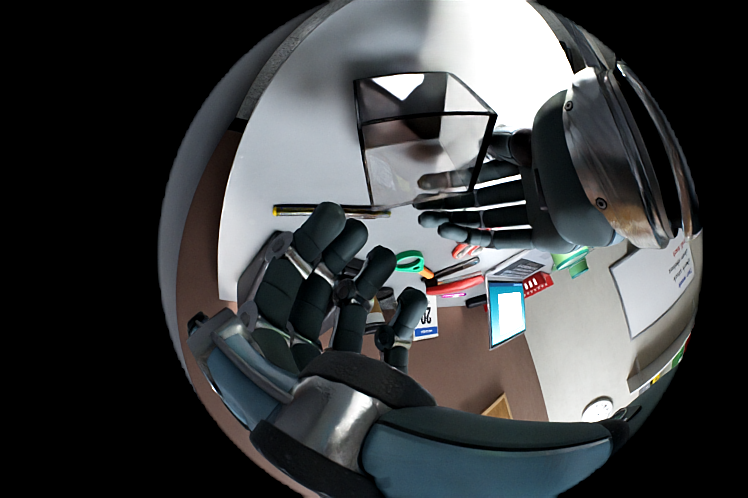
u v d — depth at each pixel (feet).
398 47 0.365
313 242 0.263
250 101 1.584
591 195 0.180
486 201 0.683
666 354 2.218
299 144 0.532
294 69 0.310
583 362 4.260
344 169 0.691
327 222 0.270
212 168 1.298
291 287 0.231
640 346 3.232
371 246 1.194
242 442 0.500
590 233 0.214
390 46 0.356
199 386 0.487
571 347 4.575
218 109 0.685
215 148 1.312
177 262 0.751
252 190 0.583
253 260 0.899
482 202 0.696
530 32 0.321
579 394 4.049
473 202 0.714
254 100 1.618
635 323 3.502
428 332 2.277
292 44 1.155
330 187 0.739
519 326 2.716
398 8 0.238
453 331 3.244
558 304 5.027
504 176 0.619
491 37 0.360
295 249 0.247
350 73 0.397
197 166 0.852
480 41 0.375
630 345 3.472
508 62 0.448
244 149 0.435
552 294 5.171
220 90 0.423
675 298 2.607
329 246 0.324
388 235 1.150
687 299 2.134
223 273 0.885
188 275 0.878
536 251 2.040
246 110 1.666
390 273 0.374
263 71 1.284
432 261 1.626
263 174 0.556
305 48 0.265
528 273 2.827
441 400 2.366
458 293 2.789
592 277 4.559
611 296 4.144
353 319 0.327
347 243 0.330
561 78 0.494
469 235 0.641
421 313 0.356
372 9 0.220
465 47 0.394
